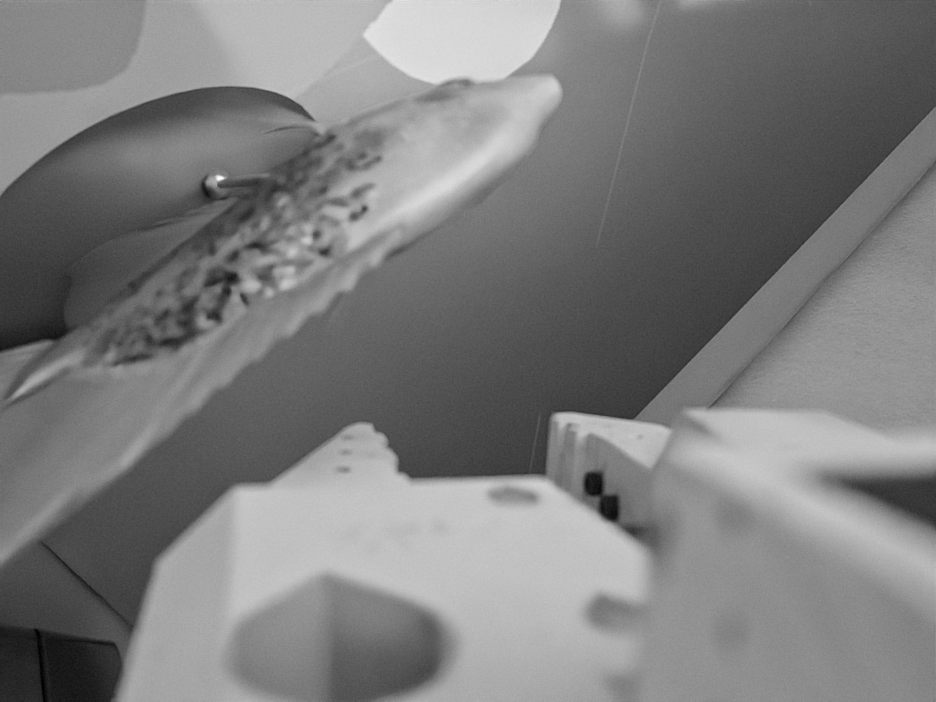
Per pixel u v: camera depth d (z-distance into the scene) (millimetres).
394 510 60
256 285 81
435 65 219
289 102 197
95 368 89
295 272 81
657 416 287
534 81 103
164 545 200
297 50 199
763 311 309
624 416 276
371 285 219
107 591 195
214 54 189
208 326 80
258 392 207
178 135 184
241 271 85
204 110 187
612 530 58
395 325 225
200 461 202
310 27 200
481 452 247
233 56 191
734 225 290
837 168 316
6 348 173
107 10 176
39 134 173
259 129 194
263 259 84
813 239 318
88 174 176
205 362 74
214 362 74
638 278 270
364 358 221
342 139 98
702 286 286
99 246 179
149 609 54
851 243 332
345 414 221
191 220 154
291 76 199
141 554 198
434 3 216
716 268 289
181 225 155
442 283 231
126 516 194
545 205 245
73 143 173
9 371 112
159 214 185
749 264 298
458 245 231
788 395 310
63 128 175
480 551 53
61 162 173
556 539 56
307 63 201
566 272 253
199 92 185
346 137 98
